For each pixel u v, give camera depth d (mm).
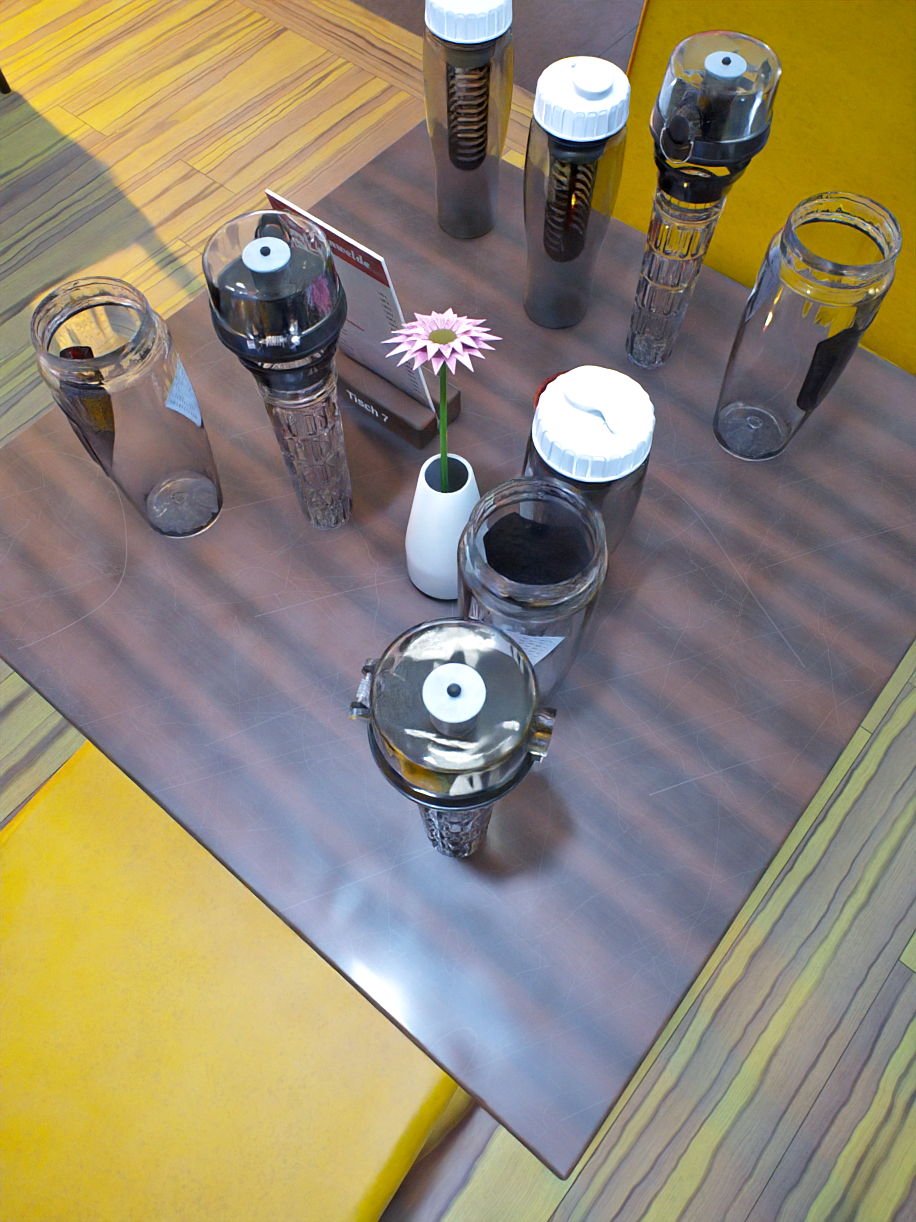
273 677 658
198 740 637
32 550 710
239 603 687
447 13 675
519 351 800
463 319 536
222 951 835
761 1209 1126
